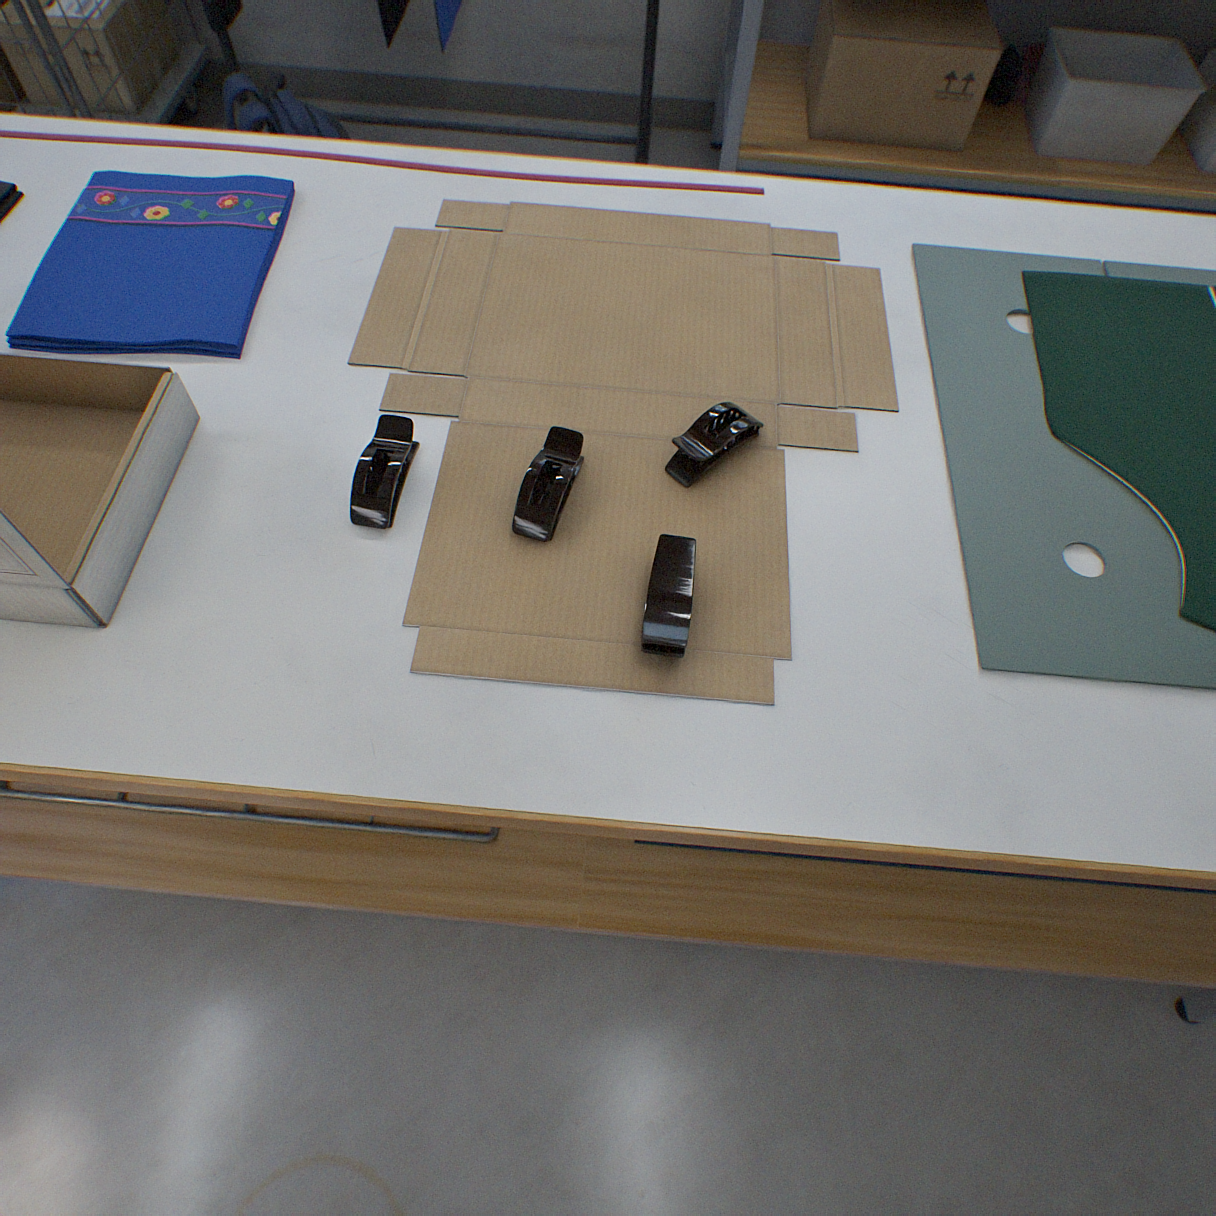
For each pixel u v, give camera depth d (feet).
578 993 4.747
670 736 2.376
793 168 7.301
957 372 3.139
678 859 4.111
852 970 4.865
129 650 2.445
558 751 2.341
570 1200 4.252
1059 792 2.336
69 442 2.819
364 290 3.274
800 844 2.243
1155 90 6.796
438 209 3.551
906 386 3.122
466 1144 4.357
